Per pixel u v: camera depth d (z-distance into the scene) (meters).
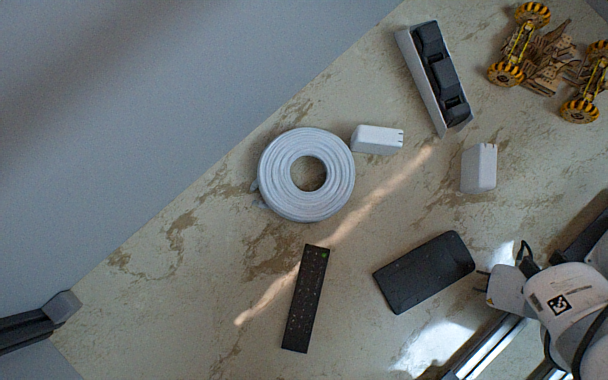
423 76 0.747
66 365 0.705
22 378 0.602
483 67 0.822
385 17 0.822
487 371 0.756
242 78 0.546
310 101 0.794
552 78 0.770
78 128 0.367
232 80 0.528
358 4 0.649
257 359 0.736
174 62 0.396
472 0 0.837
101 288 0.734
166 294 0.740
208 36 0.403
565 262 0.411
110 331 0.727
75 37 0.281
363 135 0.709
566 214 0.798
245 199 0.766
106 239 0.663
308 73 0.748
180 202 0.759
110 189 0.521
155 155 0.539
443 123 0.743
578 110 0.769
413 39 0.732
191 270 0.747
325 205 0.719
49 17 0.254
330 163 0.725
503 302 0.672
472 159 0.746
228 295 0.745
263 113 0.741
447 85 0.720
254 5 0.420
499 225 0.788
